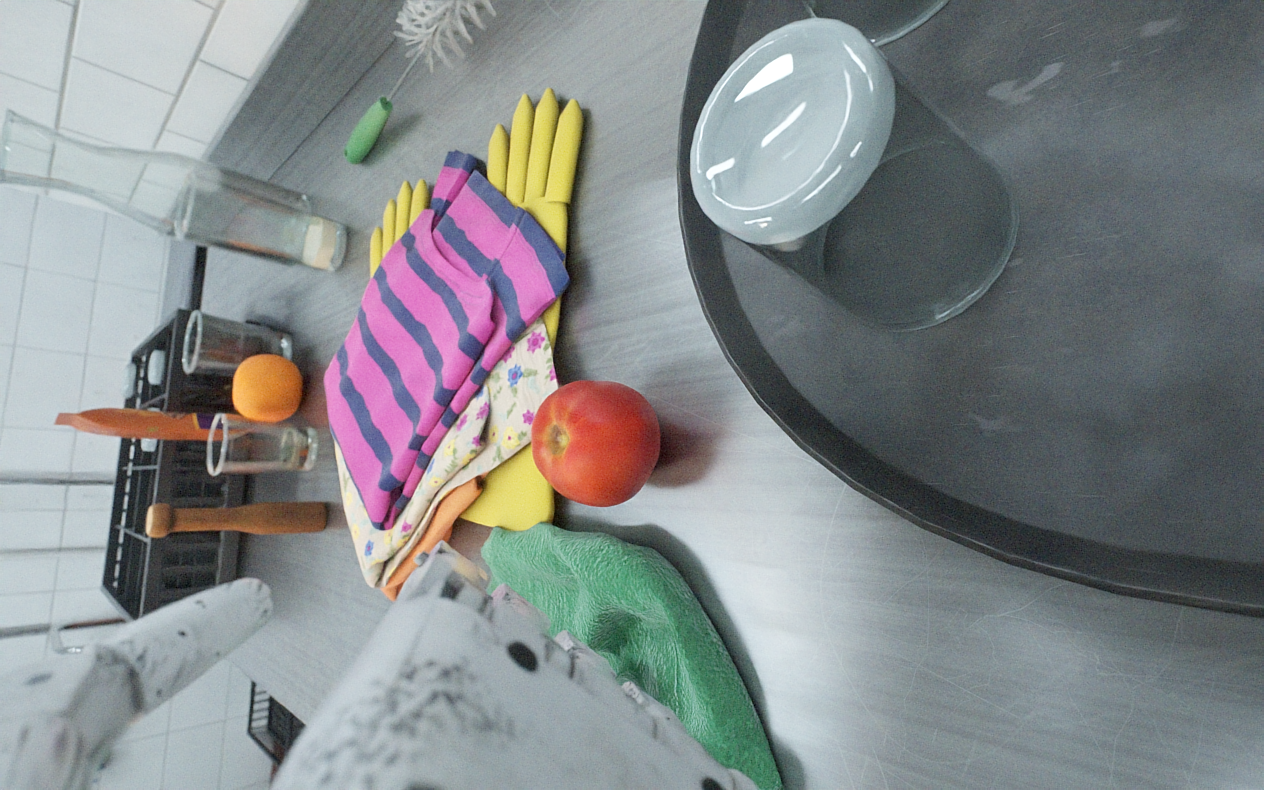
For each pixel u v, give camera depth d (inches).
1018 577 7.70
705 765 4.23
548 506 13.87
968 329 8.28
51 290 92.59
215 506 34.10
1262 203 6.41
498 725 2.91
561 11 16.27
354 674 3.08
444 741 2.60
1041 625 7.48
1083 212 7.50
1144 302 7.00
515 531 14.34
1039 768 7.35
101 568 94.21
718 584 10.84
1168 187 6.96
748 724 9.83
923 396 8.59
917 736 8.32
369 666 3.08
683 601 10.83
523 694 3.30
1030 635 7.55
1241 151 6.57
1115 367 7.12
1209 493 6.46
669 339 12.29
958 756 7.96
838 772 9.02
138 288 100.15
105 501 95.15
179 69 27.56
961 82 8.69
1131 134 7.25
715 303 10.75
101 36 25.59
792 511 9.99
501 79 18.11
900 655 8.59
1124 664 6.91
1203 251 6.69
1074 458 7.30
